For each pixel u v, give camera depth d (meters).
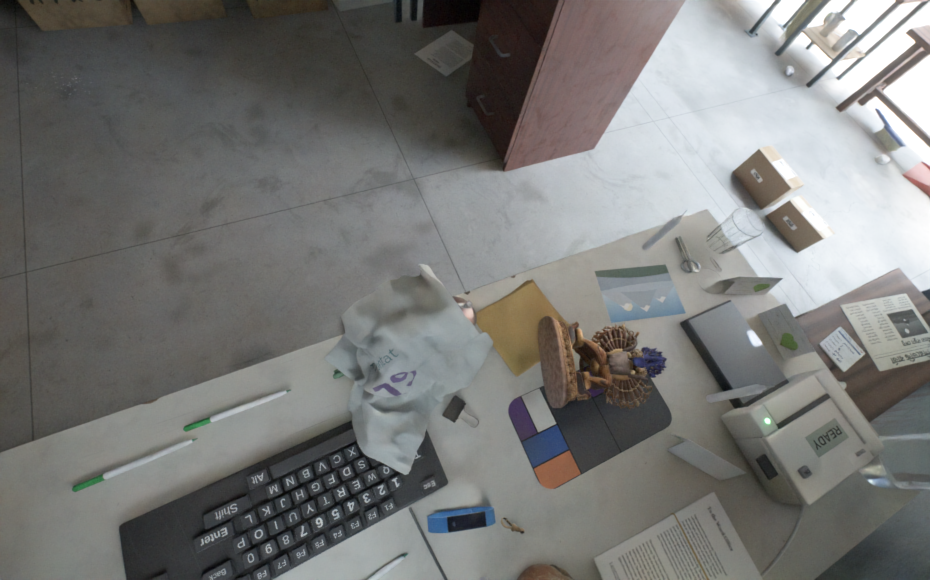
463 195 1.689
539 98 1.440
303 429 0.544
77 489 0.473
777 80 2.419
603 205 1.788
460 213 1.648
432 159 1.744
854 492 0.629
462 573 0.504
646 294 0.723
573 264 0.726
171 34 1.810
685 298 0.733
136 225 1.410
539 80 1.359
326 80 1.841
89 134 1.532
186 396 0.539
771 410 0.596
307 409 0.556
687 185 1.924
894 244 1.978
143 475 0.495
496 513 0.538
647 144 2.000
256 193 1.538
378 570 0.492
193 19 1.862
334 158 1.665
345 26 2.015
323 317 1.377
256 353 1.294
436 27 2.124
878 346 1.151
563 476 0.568
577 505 0.558
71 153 1.487
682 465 0.605
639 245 0.768
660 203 1.847
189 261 1.386
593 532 0.547
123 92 1.637
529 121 1.534
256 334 1.319
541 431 0.590
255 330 1.324
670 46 2.392
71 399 1.161
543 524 0.542
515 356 0.624
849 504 0.620
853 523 0.608
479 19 1.528
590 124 1.724
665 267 0.755
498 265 1.573
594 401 0.622
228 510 0.476
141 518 0.465
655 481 0.589
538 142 1.684
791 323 0.697
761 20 2.511
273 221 1.500
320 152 1.666
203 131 1.619
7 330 1.209
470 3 2.091
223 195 1.513
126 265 1.346
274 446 0.530
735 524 0.581
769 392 0.656
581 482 0.572
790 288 1.756
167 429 0.519
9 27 1.684
